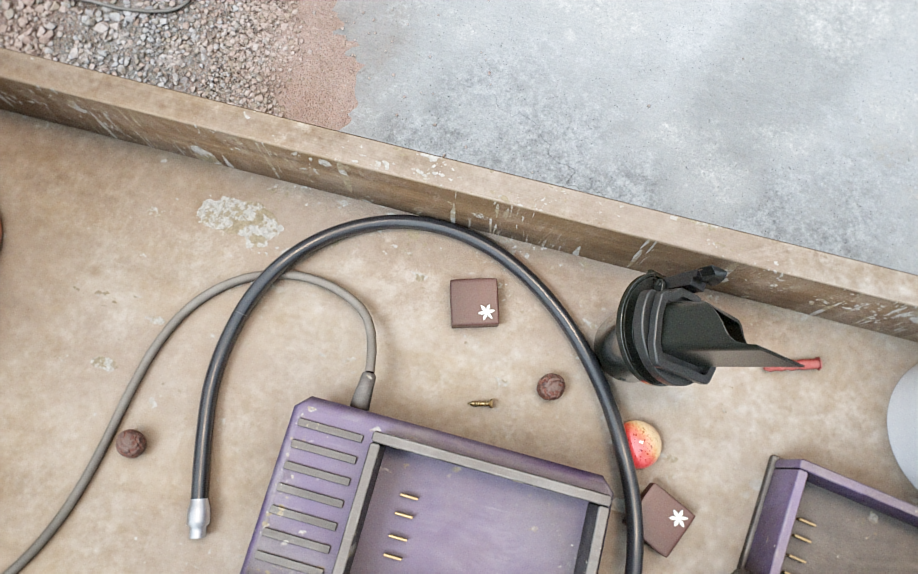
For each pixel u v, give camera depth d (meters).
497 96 1.433
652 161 1.397
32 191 0.463
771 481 0.409
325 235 0.443
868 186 1.385
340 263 0.451
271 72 1.442
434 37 1.469
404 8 1.487
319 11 1.483
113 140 0.473
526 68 1.450
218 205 0.461
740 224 1.363
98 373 0.432
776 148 1.406
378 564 0.367
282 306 0.444
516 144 1.405
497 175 0.403
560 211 0.397
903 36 1.475
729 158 1.400
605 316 0.443
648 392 0.430
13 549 0.405
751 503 0.414
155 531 0.408
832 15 1.487
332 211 0.460
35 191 0.463
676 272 0.432
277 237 0.455
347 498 0.375
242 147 0.424
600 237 0.410
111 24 1.471
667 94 1.436
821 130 1.417
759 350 0.307
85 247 0.453
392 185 0.419
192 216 0.459
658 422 0.426
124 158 0.470
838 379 0.433
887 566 0.399
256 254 0.452
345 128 1.413
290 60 1.449
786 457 0.421
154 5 1.484
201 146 0.442
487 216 0.426
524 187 0.401
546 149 1.403
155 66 1.453
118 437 0.412
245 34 1.464
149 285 0.447
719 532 0.409
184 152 0.462
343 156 0.405
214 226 0.457
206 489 0.406
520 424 0.425
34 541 0.406
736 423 0.426
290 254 0.436
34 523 0.409
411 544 0.369
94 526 0.409
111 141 0.473
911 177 1.391
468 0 1.492
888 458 0.421
